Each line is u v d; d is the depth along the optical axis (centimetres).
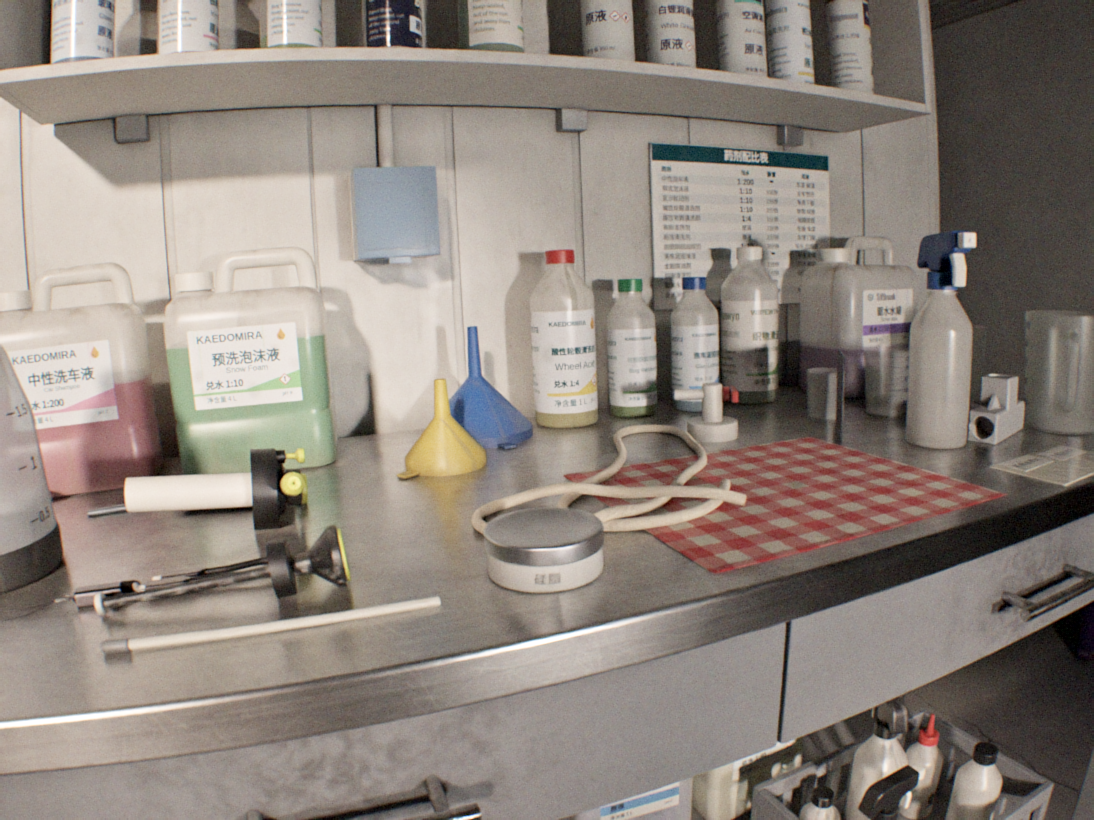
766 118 105.2
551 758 43.4
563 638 39.4
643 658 41.7
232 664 36.1
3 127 72.8
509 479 70.8
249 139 84.9
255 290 73.9
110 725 30.9
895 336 106.4
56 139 75.7
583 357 91.9
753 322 101.0
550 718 42.8
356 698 35.5
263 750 36.5
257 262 76.8
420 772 40.2
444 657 37.2
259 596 44.9
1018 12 187.5
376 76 75.2
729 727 48.5
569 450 81.5
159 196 82.0
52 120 71.9
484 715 41.1
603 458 77.3
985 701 156.0
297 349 74.9
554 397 92.4
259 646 38.2
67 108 68.6
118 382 69.3
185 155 82.3
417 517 60.3
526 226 100.3
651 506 57.8
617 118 102.4
